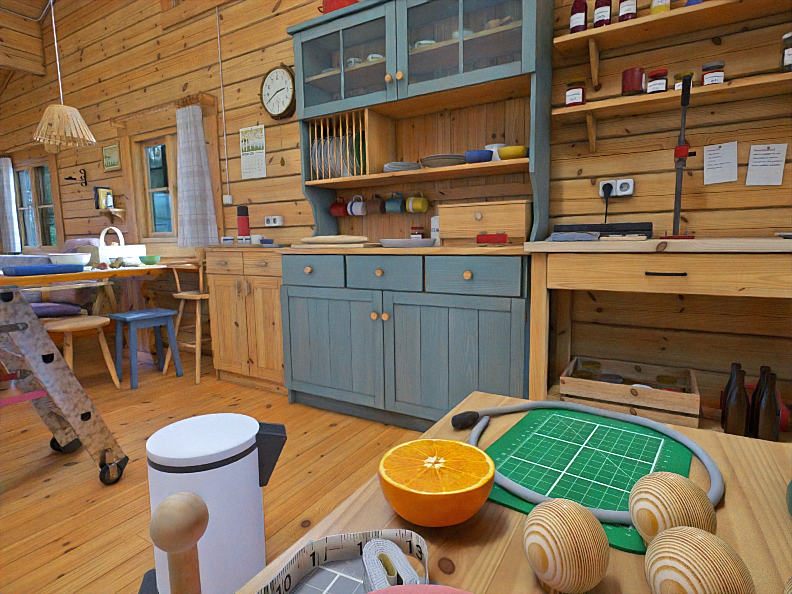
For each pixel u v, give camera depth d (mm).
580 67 1932
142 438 2044
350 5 2099
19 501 1559
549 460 334
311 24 2227
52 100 4346
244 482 1053
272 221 2930
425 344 1937
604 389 1595
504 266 1712
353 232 2619
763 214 1672
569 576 198
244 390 2675
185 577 100
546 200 1999
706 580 177
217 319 2787
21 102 4668
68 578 1196
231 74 3030
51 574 1212
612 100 1709
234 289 2674
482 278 1764
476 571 227
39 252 4853
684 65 1743
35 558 1275
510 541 249
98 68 3854
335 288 2154
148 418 2274
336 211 2551
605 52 1877
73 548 1313
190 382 2845
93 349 3777
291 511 1474
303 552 221
